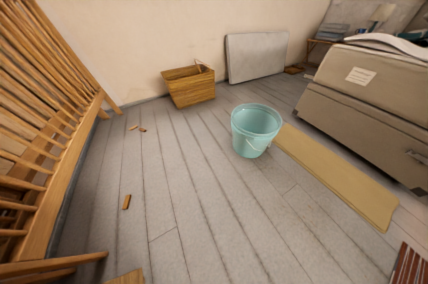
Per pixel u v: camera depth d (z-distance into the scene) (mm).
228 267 417
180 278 397
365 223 486
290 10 1448
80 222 516
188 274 405
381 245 425
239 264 422
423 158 441
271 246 456
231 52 1363
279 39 1592
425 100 400
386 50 476
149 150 829
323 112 786
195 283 388
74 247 448
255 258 433
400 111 476
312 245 450
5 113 304
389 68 461
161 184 653
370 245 430
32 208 287
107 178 680
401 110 472
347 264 398
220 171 705
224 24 1208
